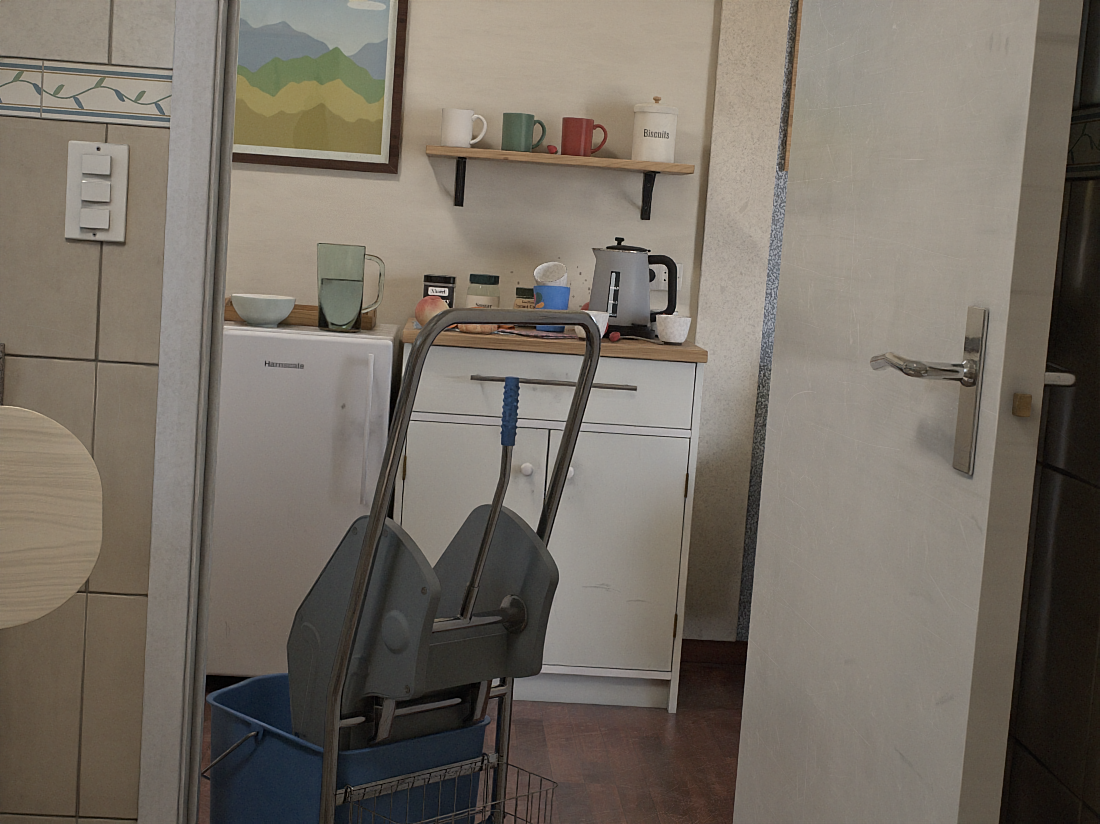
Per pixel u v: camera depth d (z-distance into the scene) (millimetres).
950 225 1643
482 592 2443
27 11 2170
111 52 2182
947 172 1659
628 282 4164
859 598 1850
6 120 2184
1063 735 1740
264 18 4332
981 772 1540
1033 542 1865
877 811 1754
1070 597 1746
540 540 2381
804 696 2032
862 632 1834
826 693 1948
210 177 2206
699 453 4503
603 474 4010
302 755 2344
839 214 2003
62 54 2179
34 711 2270
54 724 2274
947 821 1564
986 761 1540
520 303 4308
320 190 4394
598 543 4028
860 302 1905
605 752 3741
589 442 4000
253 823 2435
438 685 2322
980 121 1581
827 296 2032
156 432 2225
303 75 4353
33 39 2175
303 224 4401
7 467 1622
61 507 1645
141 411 2234
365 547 2203
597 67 4399
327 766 2273
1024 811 1838
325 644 2351
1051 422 1832
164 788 2278
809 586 2037
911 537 1701
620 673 4066
